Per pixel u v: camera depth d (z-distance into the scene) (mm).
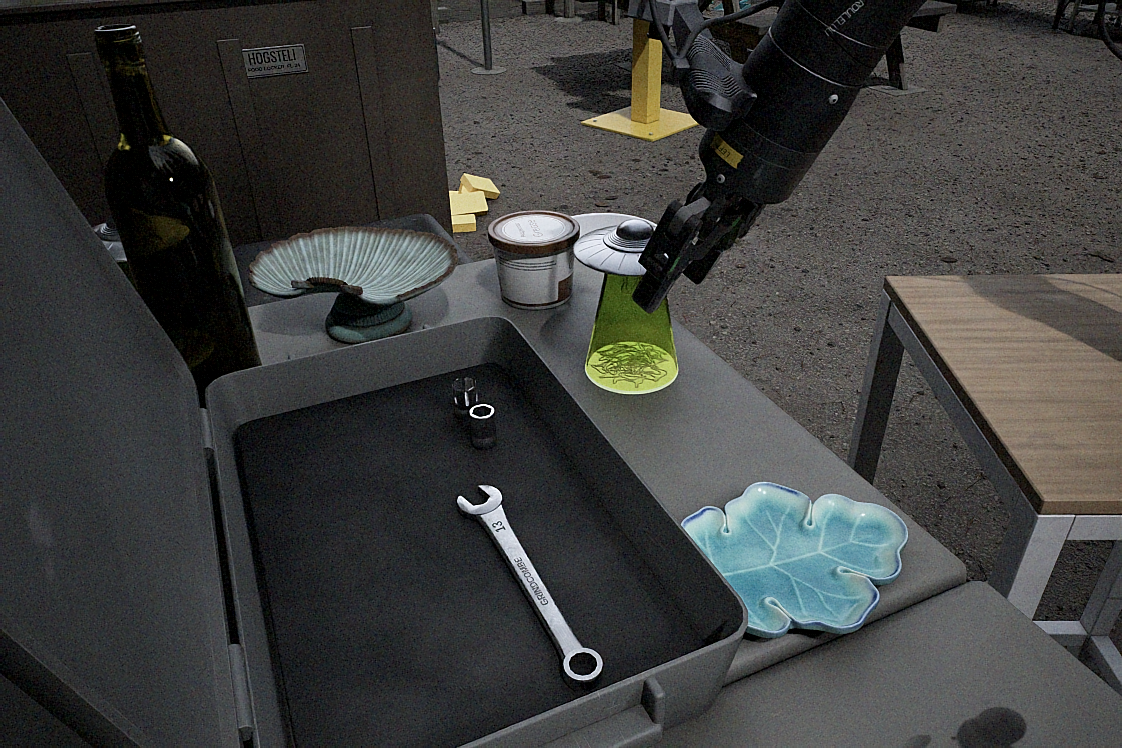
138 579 367
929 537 556
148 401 511
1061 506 629
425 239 820
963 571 535
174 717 335
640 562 500
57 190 515
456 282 897
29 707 457
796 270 2622
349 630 460
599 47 5600
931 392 2020
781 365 2147
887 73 4834
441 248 803
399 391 663
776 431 659
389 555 509
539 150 3719
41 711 454
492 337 696
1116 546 1168
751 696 454
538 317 827
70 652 284
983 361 793
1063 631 1240
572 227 831
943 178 3312
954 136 3781
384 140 1675
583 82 4786
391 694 425
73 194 1495
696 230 557
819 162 3497
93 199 1513
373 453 595
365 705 419
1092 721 437
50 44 1374
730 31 4086
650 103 3960
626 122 4027
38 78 1390
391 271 801
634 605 471
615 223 2081
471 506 537
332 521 536
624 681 385
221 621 413
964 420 759
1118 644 1385
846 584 510
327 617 468
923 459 1810
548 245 793
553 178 3399
